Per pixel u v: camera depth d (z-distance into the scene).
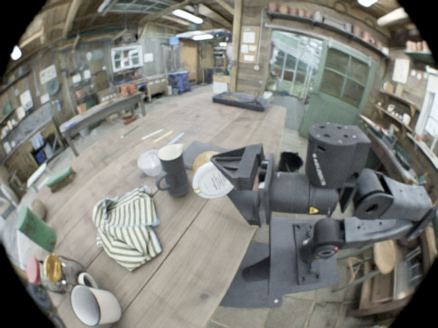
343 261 0.696
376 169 1.141
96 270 0.160
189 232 0.290
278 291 0.208
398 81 0.571
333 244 0.182
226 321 0.476
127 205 0.294
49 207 0.217
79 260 0.155
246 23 1.662
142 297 0.152
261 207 0.188
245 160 0.173
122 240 0.219
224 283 0.203
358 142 0.088
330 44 1.217
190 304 0.162
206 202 0.366
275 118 0.887
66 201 0.270
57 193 0.276
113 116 2.853
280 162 1.451
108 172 0.411
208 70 6.227
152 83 3.581
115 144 0.557
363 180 0.125
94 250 0.196
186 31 4.004
